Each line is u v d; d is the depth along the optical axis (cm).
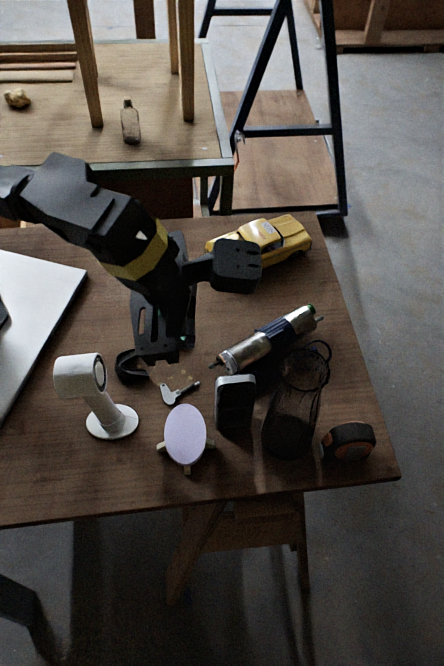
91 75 113.1
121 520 149.7
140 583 140.6
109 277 103.6
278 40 311.4
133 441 84.4
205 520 93.3
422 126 268.8
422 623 138.8
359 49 310.4
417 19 310.9
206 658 131.7
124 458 82.7
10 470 80.6
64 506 78.0
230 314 100.0
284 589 141.7
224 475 82.0
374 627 137.6
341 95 281.2
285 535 98.2
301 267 107.8
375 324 194.6
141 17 234.6
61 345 94.0
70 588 139.1
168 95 132.1
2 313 94.4
